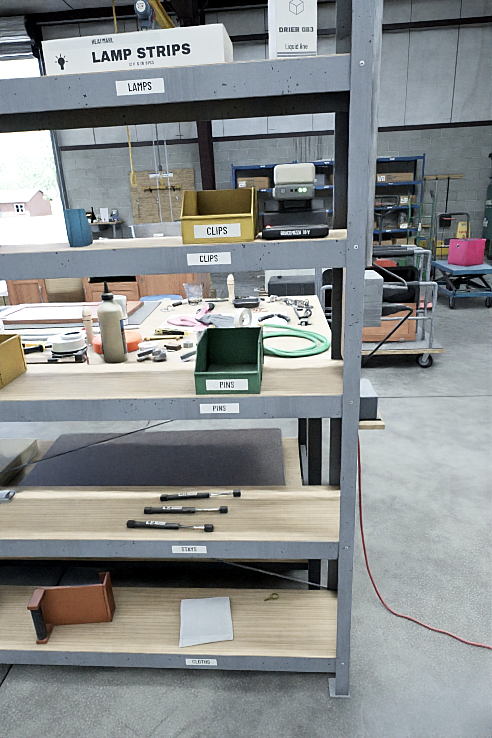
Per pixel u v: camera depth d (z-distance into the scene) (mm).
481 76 9215
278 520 1220
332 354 1224
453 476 2278
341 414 1025
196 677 1382
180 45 855
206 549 1172
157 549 1182
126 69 879
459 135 9454
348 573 1165
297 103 1032
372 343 3718
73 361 1356
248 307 1920
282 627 1363
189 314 1846
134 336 1455
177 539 1170
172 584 1721
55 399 1059
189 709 1296
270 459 1928
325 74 811
